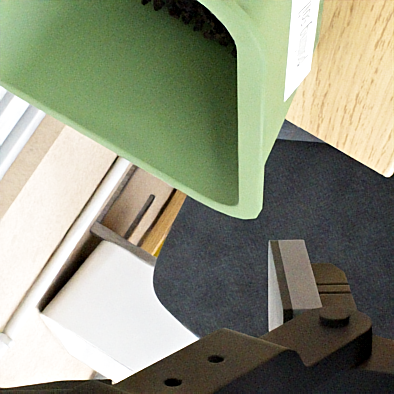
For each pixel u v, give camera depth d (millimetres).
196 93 634
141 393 153
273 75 502
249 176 542
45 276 2182
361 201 1482
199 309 1532
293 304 195
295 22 495
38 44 649
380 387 180
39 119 1820
